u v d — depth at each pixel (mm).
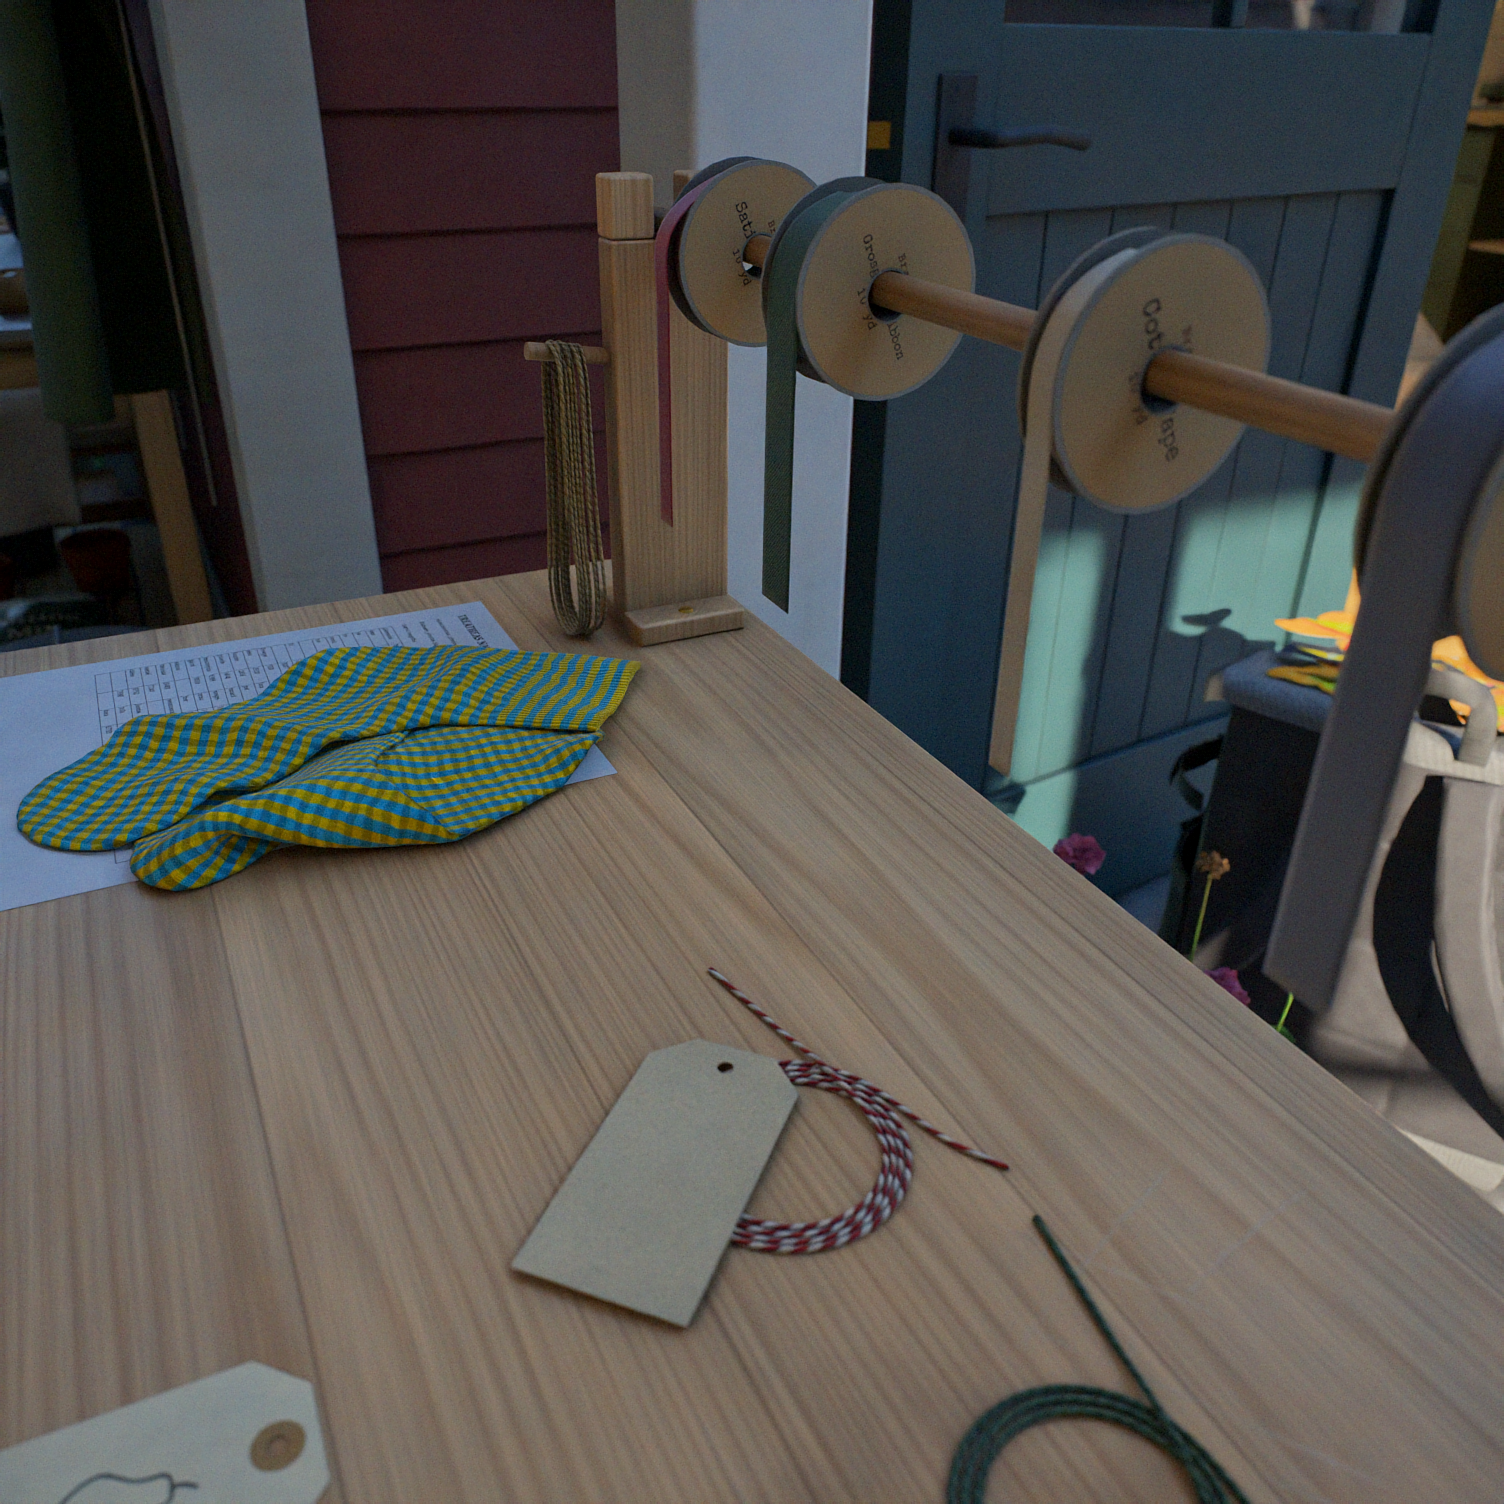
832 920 459
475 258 1239
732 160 520
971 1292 323
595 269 1293
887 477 1301
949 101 1155
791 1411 294
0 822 507
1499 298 4618
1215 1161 362
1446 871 1197
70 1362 302
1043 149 1237
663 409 547
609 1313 316
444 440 1297
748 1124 367
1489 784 1182
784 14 742
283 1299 318
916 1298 321
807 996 422
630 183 578
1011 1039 405
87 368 1291
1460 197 4407
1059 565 1511
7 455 1568
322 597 1297
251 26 1063
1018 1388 300
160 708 595
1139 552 1579
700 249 512
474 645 661
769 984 427
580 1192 345
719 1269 328
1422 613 247
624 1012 414
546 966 434
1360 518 252
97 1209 342
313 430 1223
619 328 605
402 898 467
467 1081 386
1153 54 1261
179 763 537
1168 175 1336
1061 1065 395
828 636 950
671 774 548
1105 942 449
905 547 1353
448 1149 362
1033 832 1678
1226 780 1339
